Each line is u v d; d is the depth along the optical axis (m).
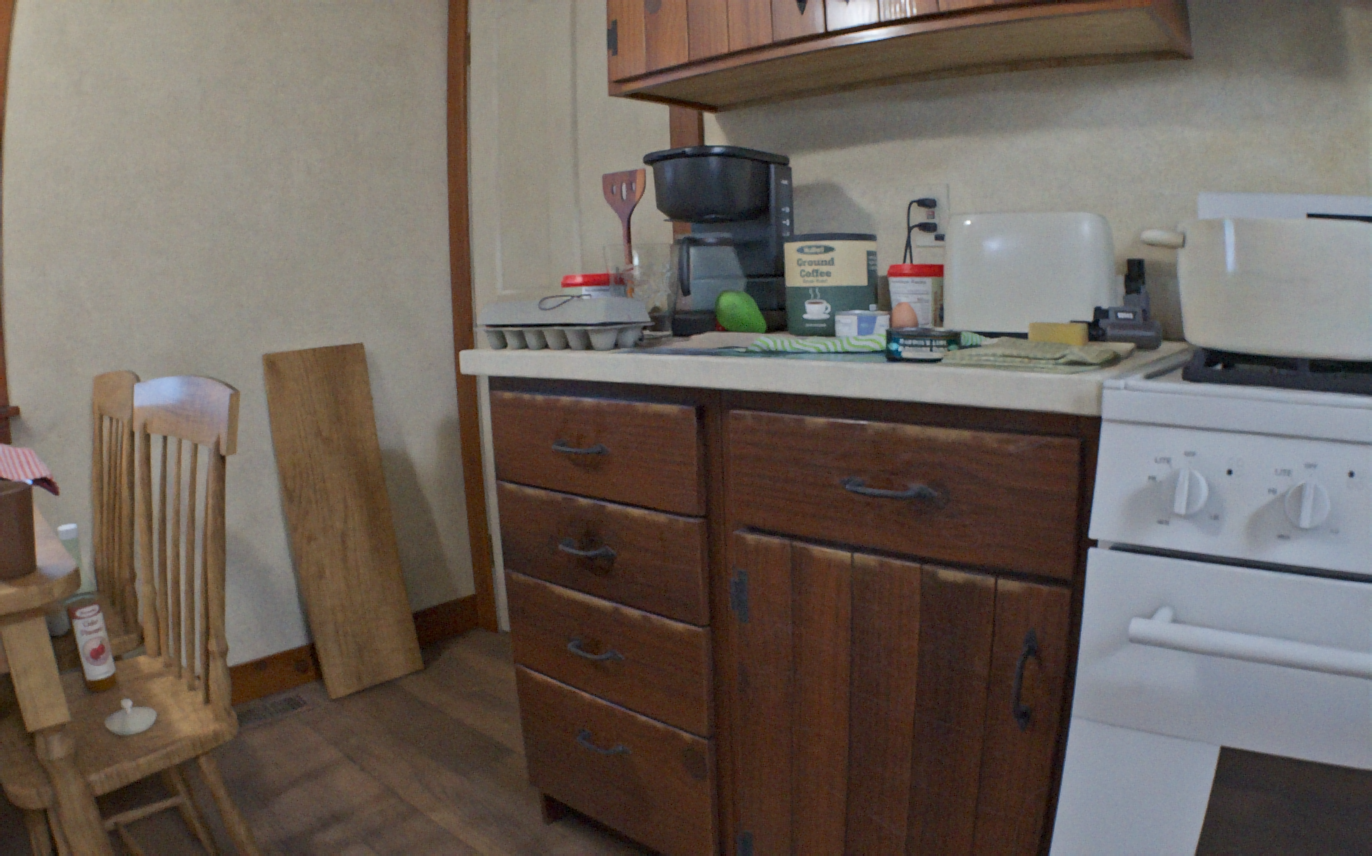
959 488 0.930
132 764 0.947
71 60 1.575
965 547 0.935
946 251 1.260
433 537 2.554
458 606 2.621
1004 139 1.439
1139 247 1.320
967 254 1.227
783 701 1.133
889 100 1.568
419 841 1.542
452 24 2.363
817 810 1.122
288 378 2.127
